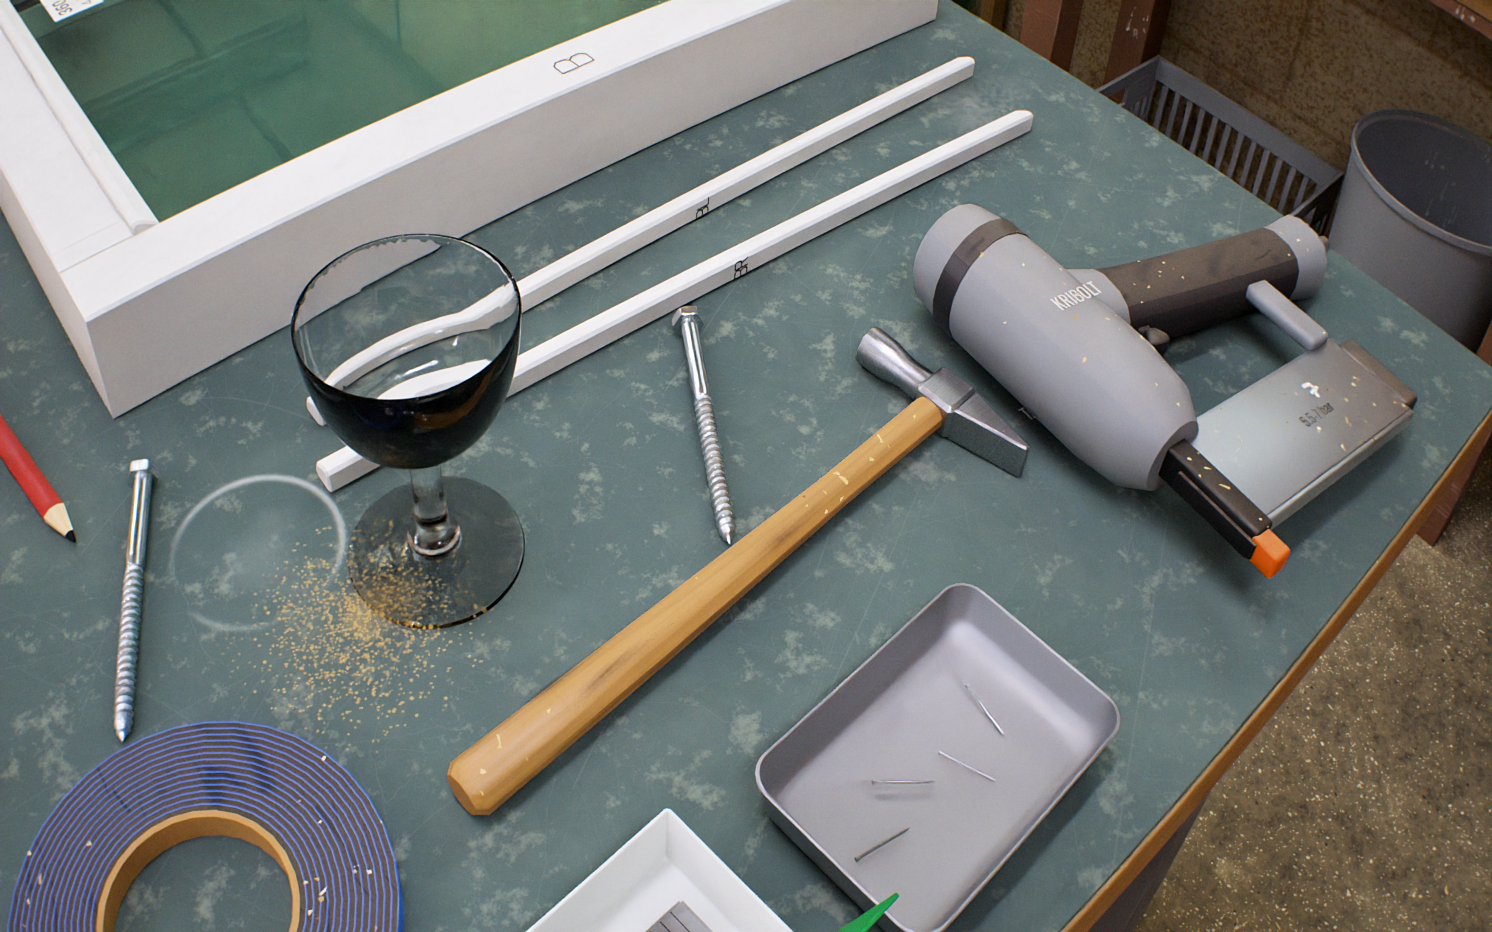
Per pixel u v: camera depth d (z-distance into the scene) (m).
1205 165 0.811
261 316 0.635
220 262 0.601
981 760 0.512
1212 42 2.240
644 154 0.769
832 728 0.511
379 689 0.515
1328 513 0.615
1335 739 1.586
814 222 0.717
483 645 0.533
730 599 0.543
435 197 0.678
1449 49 1.882
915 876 0.477
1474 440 0.671
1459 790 1.539
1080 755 0.514
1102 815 0.499
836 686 0.533
